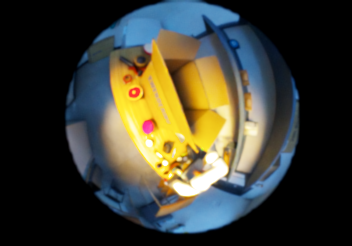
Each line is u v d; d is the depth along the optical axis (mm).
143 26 318
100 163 616
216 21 200
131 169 1084
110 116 886
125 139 1077
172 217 692
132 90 389
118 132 991
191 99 595
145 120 503
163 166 605
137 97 397
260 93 345
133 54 362
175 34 174
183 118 183
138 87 407
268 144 328
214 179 257
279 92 156
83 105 436
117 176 818
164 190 1316
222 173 259
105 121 819
